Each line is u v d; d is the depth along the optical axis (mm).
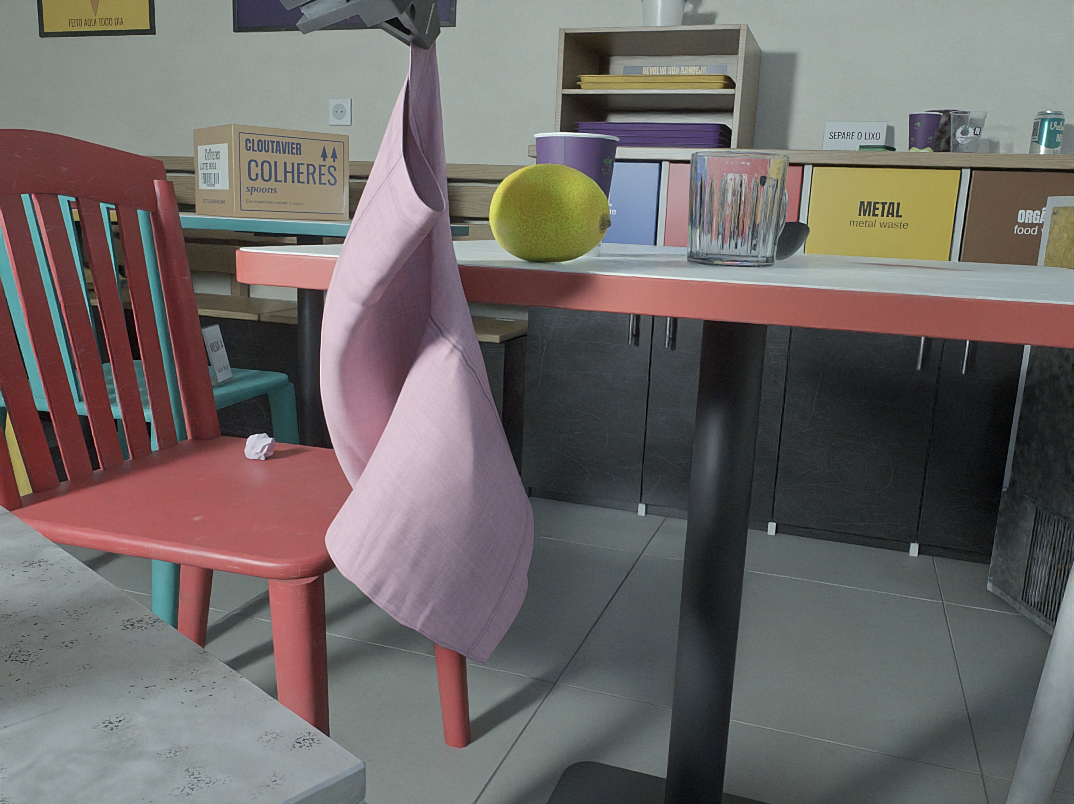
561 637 1696
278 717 362
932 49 2386
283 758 335
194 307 1321
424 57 574
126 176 1236
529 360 2419
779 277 617
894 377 2124
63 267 1133
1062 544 1813
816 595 1942
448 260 595
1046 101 2323
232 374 1839
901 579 2052
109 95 3270
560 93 2360
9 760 327
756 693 1525
